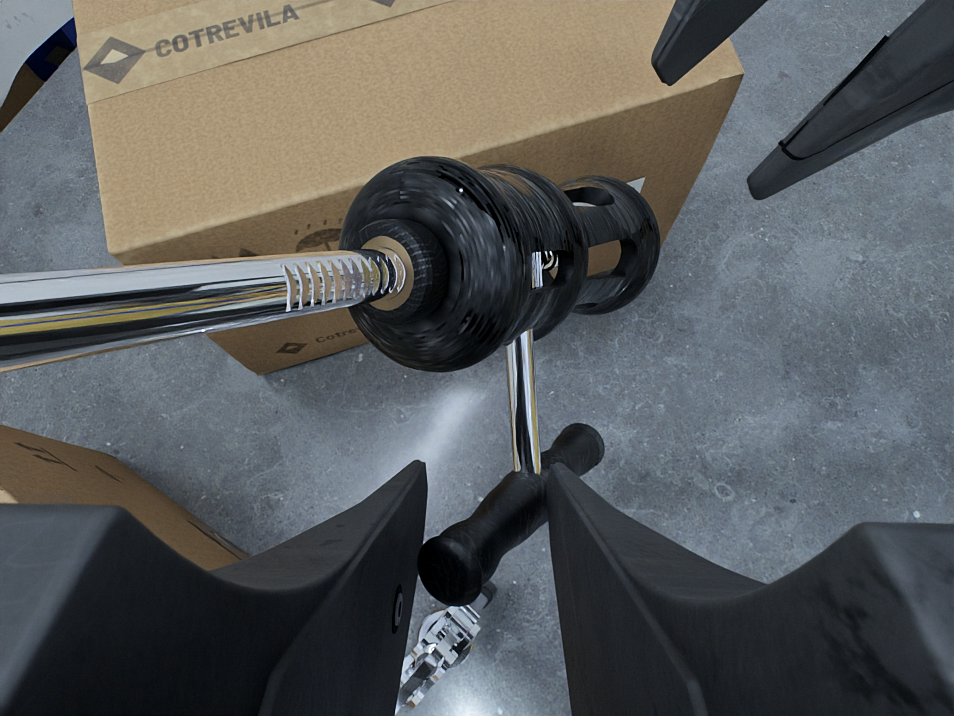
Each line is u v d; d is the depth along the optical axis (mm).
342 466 464
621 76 325
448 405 478
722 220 527
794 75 575
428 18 339
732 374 482
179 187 307
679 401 476
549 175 351
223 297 81
